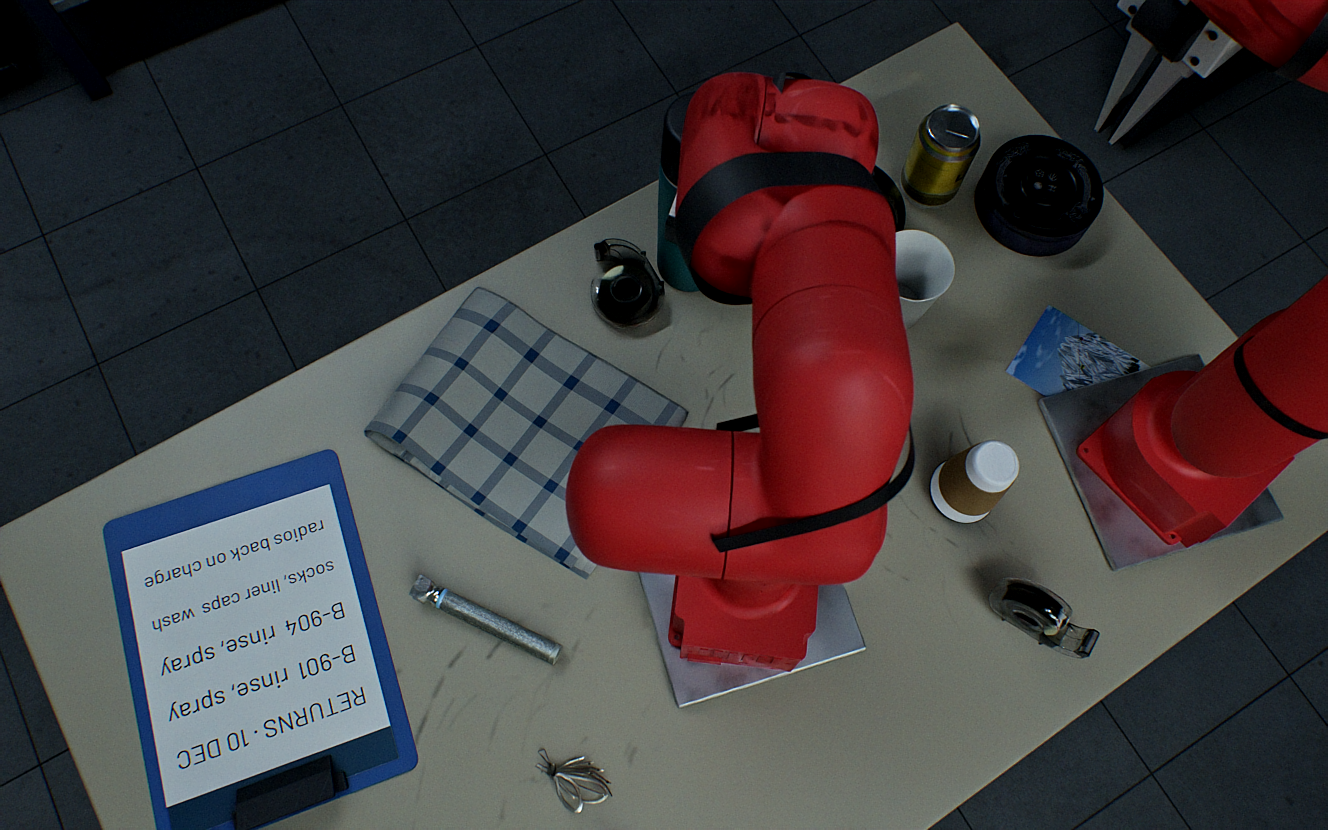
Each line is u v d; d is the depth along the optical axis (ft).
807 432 1.612
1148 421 3.267
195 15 7.075
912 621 3.302
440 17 7.141
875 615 3.305
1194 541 3.325
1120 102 2.702
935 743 3.169
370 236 6.503
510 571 3.315
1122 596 3.355
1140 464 3.255
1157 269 3.801
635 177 6.728
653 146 6.820
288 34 7.045
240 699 3.132
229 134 6.739
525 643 3.174
